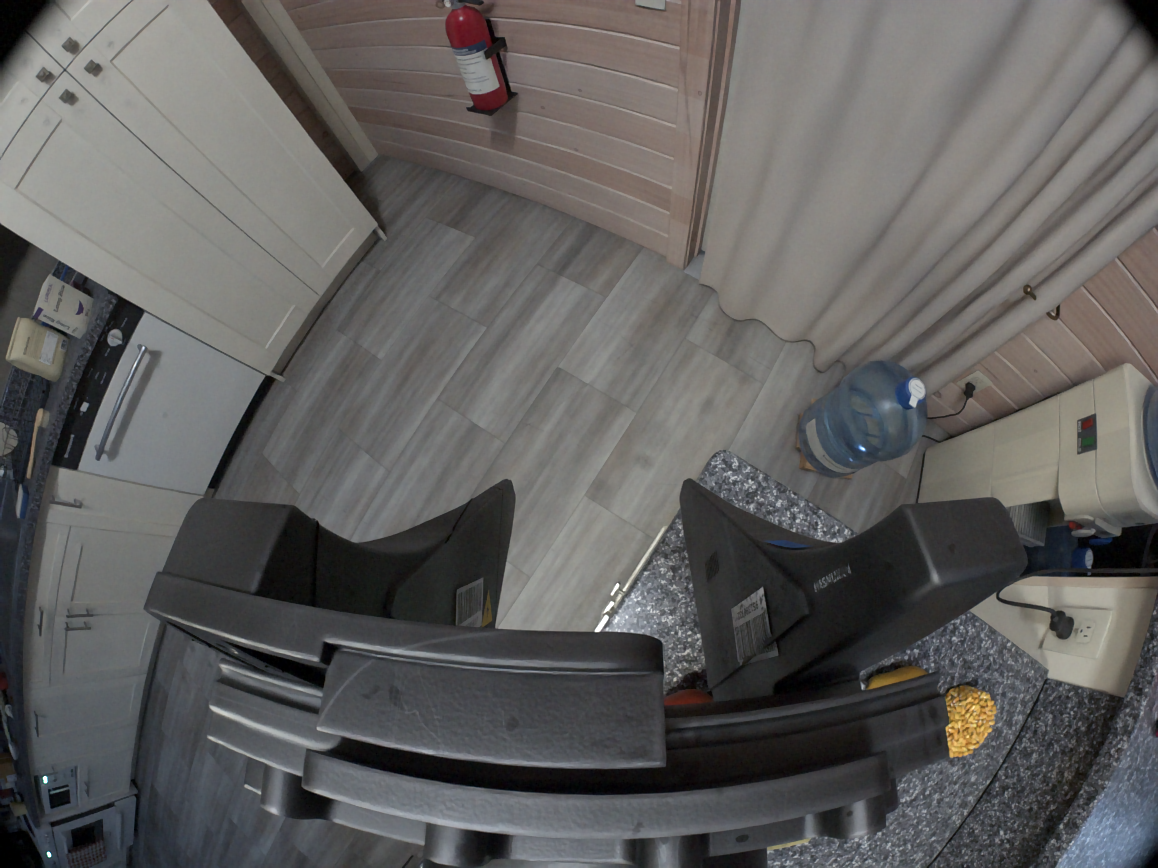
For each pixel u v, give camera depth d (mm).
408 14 838
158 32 390
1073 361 628
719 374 1403
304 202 1203
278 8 848
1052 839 152
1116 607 265
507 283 1555
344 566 53
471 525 107
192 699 1349
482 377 1487
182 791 1241
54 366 649
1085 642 292
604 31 722
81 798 767
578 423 1418
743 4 563
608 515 1350
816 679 71
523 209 1625
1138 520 403
